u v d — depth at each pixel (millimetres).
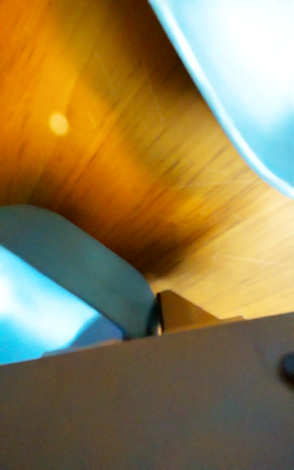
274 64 71
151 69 87
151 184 106
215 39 64
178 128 93
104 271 96
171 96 89
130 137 99
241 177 95
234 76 67
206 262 116
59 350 78
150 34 82
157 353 51
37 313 157
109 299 87
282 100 73
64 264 87
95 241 110
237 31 68
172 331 75
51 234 95
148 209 112
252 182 95
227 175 96
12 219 92
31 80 100
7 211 97
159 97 90
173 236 114
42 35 91
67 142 107
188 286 125
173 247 117
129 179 108
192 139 94
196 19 60
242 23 68
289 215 97
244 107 65
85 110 99
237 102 62
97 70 92
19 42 94
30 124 108
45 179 119
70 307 149
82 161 110
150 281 130
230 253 111
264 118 70
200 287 123
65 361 55
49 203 125
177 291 128
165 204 108
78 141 106
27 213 98
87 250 100
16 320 157
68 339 159
